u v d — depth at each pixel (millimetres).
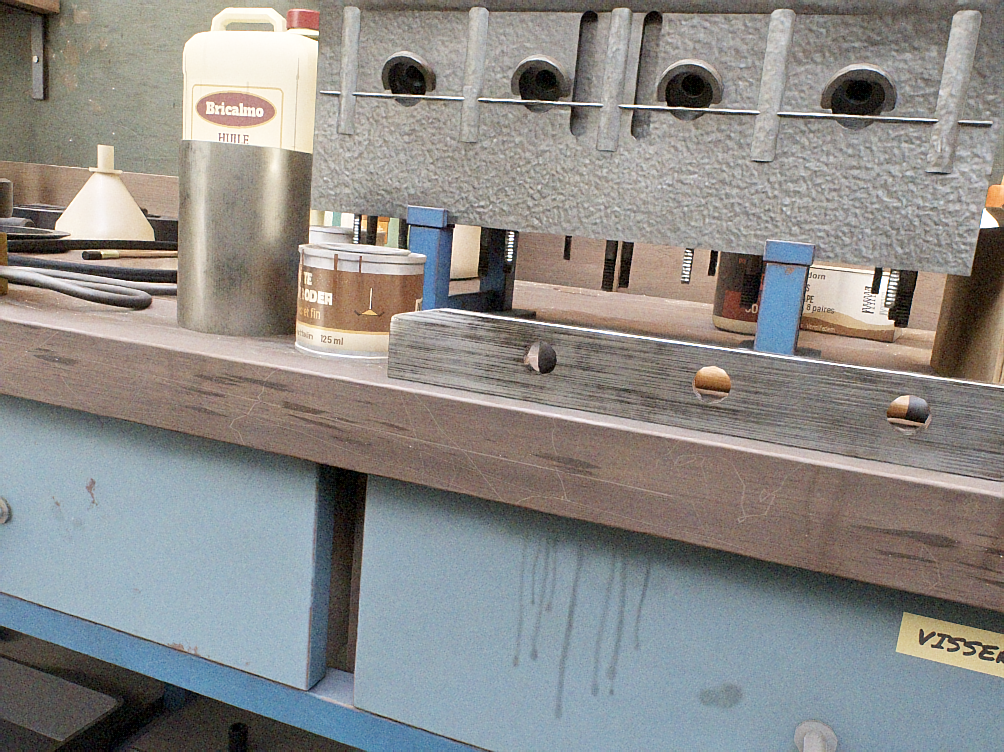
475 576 414
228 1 1179
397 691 441
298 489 444
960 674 340
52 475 507
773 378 336
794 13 441
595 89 485
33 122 1339
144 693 1300
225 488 461
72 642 530
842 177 445
